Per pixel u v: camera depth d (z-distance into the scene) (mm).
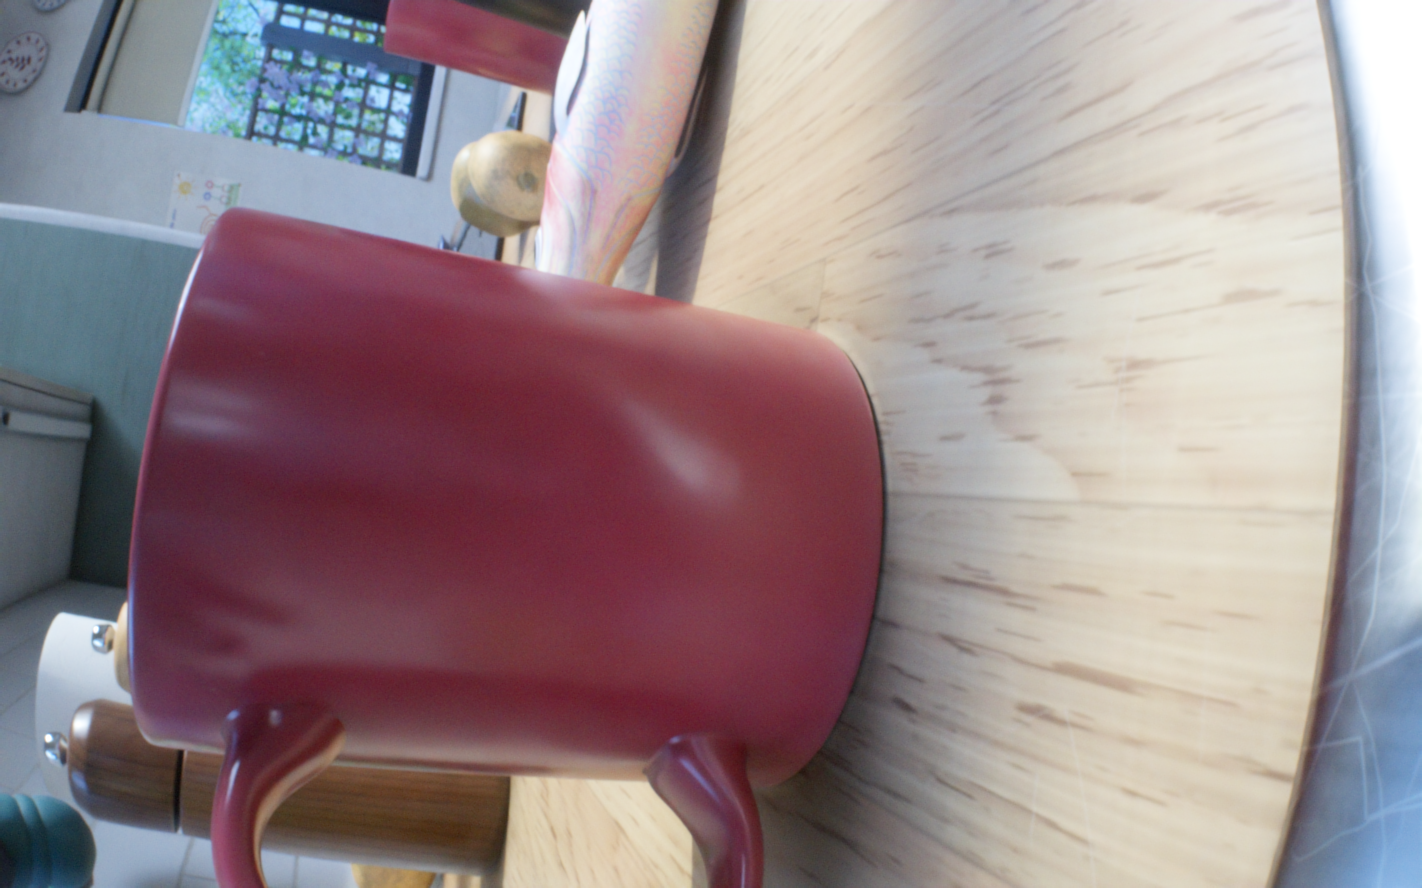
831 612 137
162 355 1678
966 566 121
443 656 122
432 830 352
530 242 563
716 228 238
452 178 583
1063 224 114
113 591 1589
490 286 137
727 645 133
